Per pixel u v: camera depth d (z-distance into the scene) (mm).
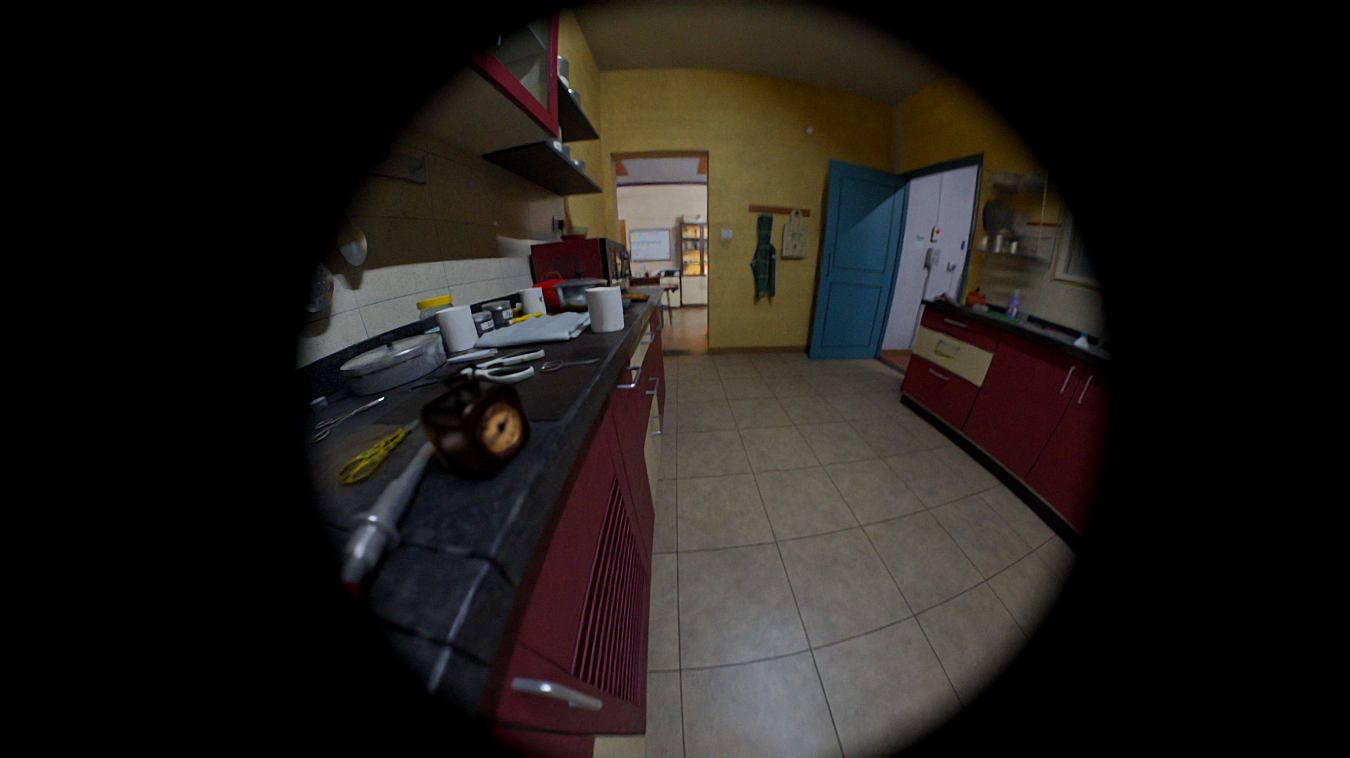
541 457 191
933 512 1023
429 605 84
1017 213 1044
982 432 1219
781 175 2218
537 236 1111
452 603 88
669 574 864
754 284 2698
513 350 451
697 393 2147
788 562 896
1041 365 864
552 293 933
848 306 2626
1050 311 1047
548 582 217
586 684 234
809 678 550
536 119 516
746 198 2304
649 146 2007
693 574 866
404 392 295
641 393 874
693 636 678
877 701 460
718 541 988
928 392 1636
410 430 207
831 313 2647
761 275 2566
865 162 2168
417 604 82
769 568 879
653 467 1070
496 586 113
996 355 1116
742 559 916
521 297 757
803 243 2492
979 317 1172
